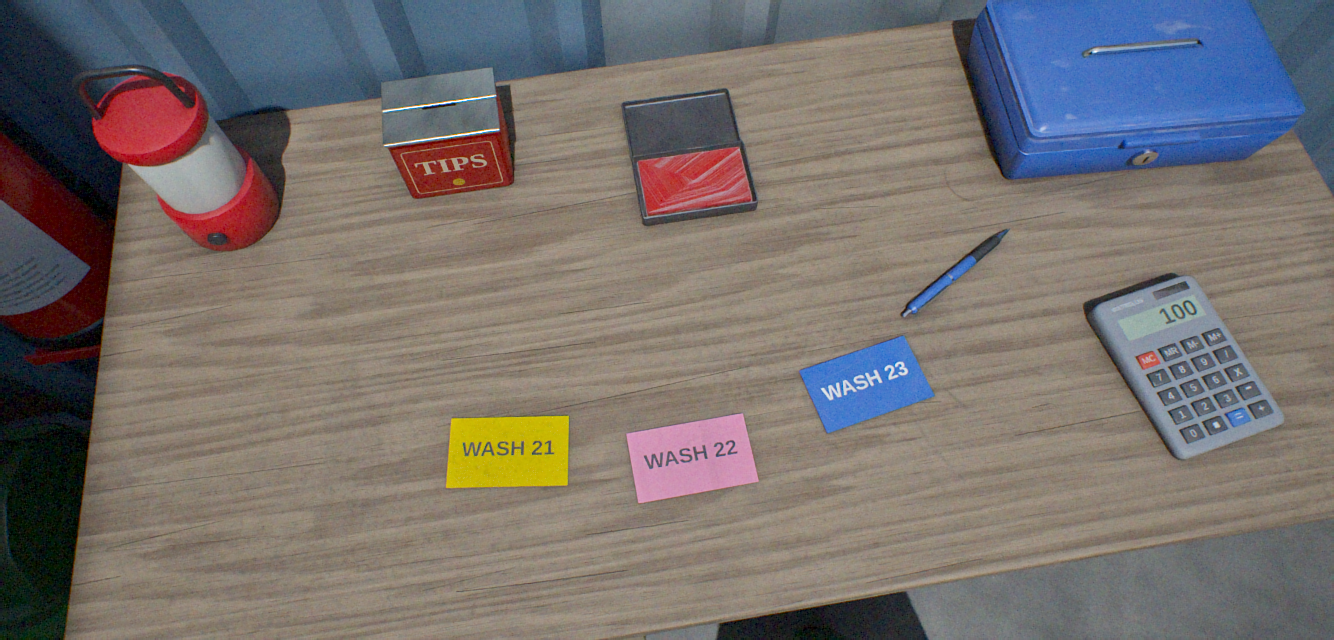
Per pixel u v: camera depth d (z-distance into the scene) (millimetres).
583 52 878
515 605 661
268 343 758
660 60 884
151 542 686
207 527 690
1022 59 772
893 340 745
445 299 773
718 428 715
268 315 769
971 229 793
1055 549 671
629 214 807
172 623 659
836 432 714
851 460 704
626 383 736
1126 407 718
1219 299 759
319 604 663
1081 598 1395
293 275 786
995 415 718
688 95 856
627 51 923
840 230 795
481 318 764
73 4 757
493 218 808
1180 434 694
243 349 756
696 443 710
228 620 660
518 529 685
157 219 814
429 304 771
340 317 767
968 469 699
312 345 756
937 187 813
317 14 809
